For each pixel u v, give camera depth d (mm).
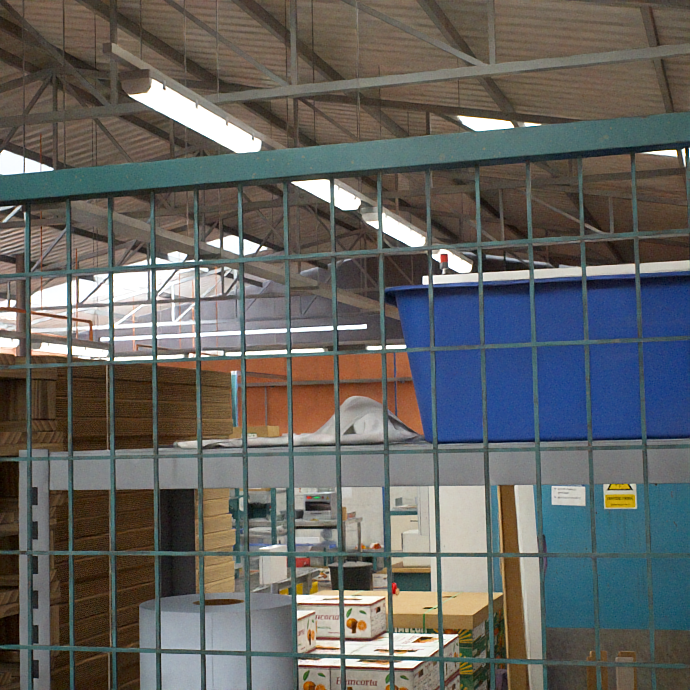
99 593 2790
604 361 1351
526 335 1369
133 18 12709
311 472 1350
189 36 13081
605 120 1220
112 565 1358
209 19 12242
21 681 1432
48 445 2487
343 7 11047
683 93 12051
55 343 11533
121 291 29448
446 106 13800
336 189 7642
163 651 1331
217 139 6127
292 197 14272
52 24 13574
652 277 1330
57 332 32345
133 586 2912
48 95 16473
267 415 17787
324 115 14222
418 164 1272
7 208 20325
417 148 1273
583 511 8129
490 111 13654
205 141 19762
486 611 7615
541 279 1348
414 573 9268
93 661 2711
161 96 5385
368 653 6374
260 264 9531
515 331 1371
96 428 2778
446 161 1264
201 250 8564
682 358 1332
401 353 17280
